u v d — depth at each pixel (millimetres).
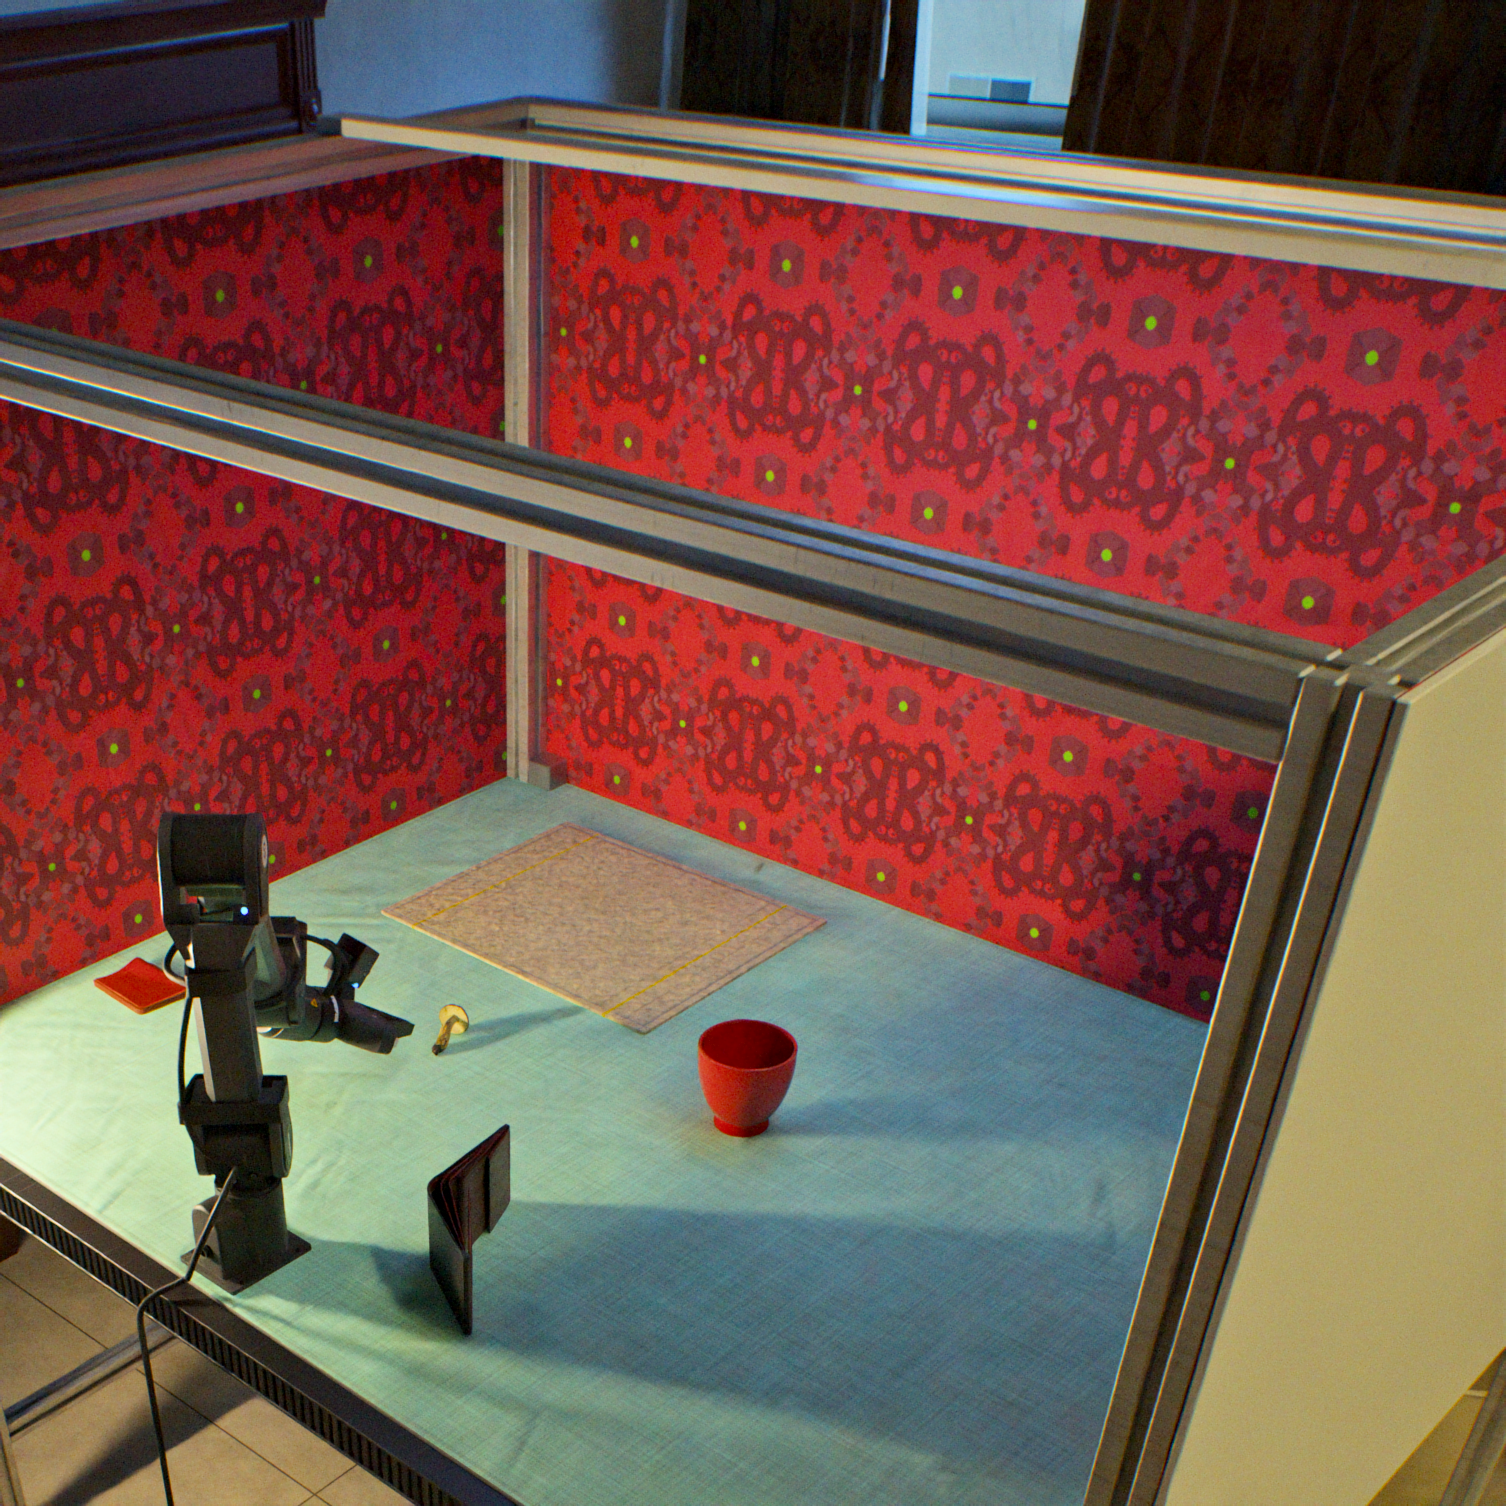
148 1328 2609
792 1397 1648
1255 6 4489
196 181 1886
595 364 2269
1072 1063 2046
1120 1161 1905
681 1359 1691
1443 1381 1527
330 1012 1939
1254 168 4623
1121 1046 2070
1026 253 1847
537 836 2497
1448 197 1568
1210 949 2056
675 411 2220
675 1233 1833
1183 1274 992
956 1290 1755
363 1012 1971
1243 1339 1026
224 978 1588
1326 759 813
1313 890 836
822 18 5178
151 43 4359
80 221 1809
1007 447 1953
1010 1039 2087
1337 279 1667
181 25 4370
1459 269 1324
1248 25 4511
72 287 1875
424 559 2366
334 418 1141
